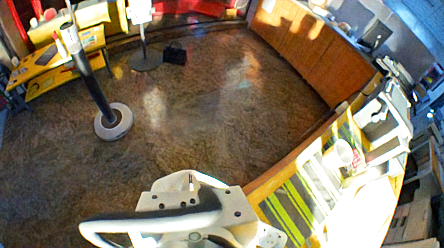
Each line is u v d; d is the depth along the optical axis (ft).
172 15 7.616
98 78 5.083
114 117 4.189
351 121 2.208
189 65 6.291
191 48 6.909
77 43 2.107
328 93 6.363
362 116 2.070
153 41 6.597
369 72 4.498
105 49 5.251
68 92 4.475
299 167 1.599
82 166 3.466
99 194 3.251
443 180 2.989
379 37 3.985
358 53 4.610
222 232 0.359
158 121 4.757
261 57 7.617
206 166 4.355
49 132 3.572
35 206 2.333
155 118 4.787
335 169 1.666
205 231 0.340
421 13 7.396
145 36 6.237
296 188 1.462
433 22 6.063
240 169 4.500
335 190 1.516
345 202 1.452
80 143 3.766
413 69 5.639
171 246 0.279
